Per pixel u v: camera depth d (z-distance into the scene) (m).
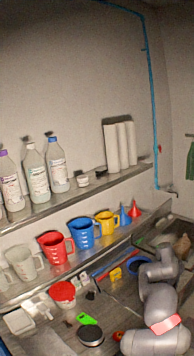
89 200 1.224
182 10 1.156
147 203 1.648
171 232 1.814
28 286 0.796
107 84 1.150
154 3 1.231
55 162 0.867
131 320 0.903
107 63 1.117
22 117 0.863
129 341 0.426
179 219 1.819
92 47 1.022
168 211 1.889
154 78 1.441
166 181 1.795
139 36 1.254
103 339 0.794
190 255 1.689
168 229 1.758
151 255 1.413
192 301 1.692
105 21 1.032
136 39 1.239
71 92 1.005
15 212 0.775
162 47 1.460
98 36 1.029
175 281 0.907
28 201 0.865
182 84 1.487
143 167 1.108
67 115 1.019
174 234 1.870
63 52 0.916
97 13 0.978
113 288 1.161
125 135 1.085
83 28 0.950
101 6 0.981
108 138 1.034
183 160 1.726
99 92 1.123
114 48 1.127
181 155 1.727
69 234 1.169
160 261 0.798
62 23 0.859
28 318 0.932
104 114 1.179
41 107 0.915
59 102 0.973
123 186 1.405
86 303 1.060
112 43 1.108
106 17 1.029
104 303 1.050
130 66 1.248
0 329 0.822
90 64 1.041
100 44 1.052
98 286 1.178
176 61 1.439
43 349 0.710
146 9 1.254
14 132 0.853
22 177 0.921
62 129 1.017
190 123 1.561
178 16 1.215
